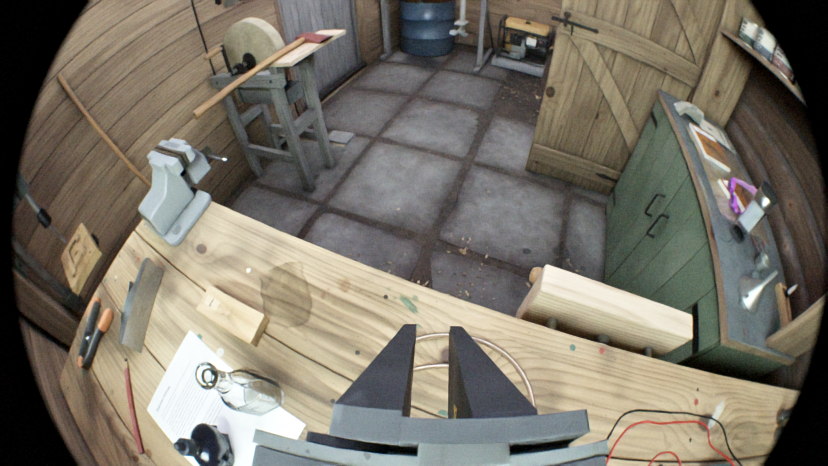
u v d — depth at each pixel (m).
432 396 0.332
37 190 0.454
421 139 1.986
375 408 0.075
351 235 1.554
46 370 0.234
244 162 1.778
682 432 0.258
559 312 0.433
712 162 0.667
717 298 0.449
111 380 0.294
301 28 1.838
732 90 0.686
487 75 2.576
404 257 1.477
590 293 0.400
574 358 0.348
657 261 0.816
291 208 1.669
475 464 0.060
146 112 0.956
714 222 0.523
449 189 1.724
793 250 0.392
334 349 0.365
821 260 0.245
